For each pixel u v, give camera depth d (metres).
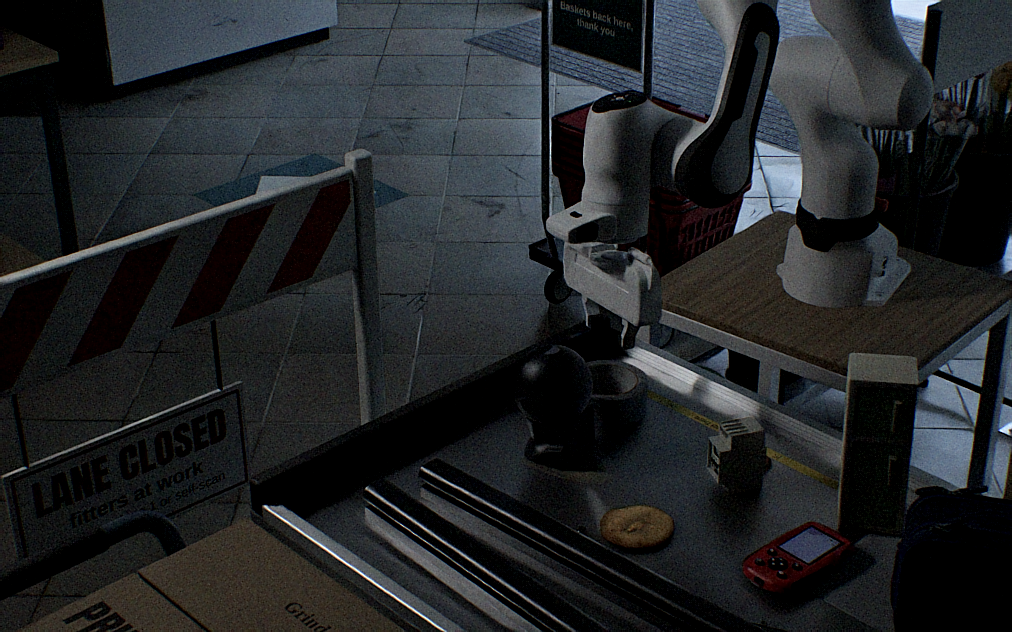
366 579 1.824
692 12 6.572
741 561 1.878
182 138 5.403
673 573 1.859
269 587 1.465
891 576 1.849
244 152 5.288
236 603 1.445
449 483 1.957
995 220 3.395
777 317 2.408
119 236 4.721
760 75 2.012
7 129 5.491
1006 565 1.639
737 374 3.633
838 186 2.357
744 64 1.995
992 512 1.674
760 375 2.886
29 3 5.902
